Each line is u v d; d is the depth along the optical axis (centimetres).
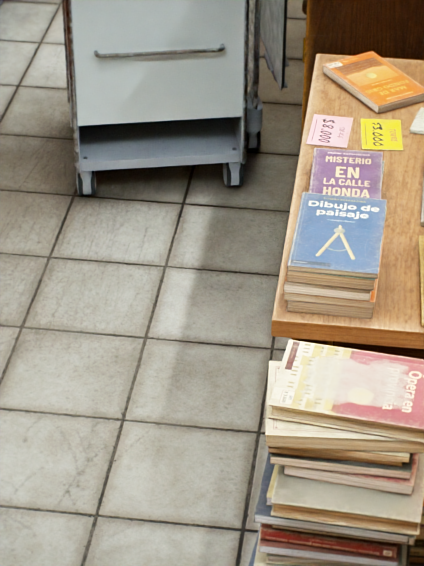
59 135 402.7
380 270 219.4
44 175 385.4
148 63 354.7
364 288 206.2
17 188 380.1
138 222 367.2
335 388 192.7
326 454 191.5
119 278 347.3
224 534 278.8
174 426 304.1
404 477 190.8
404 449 189.2
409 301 213.0
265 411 308.1
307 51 287.6
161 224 366.5
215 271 349.9
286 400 190.8
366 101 260.9
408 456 189.1
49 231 363.6
